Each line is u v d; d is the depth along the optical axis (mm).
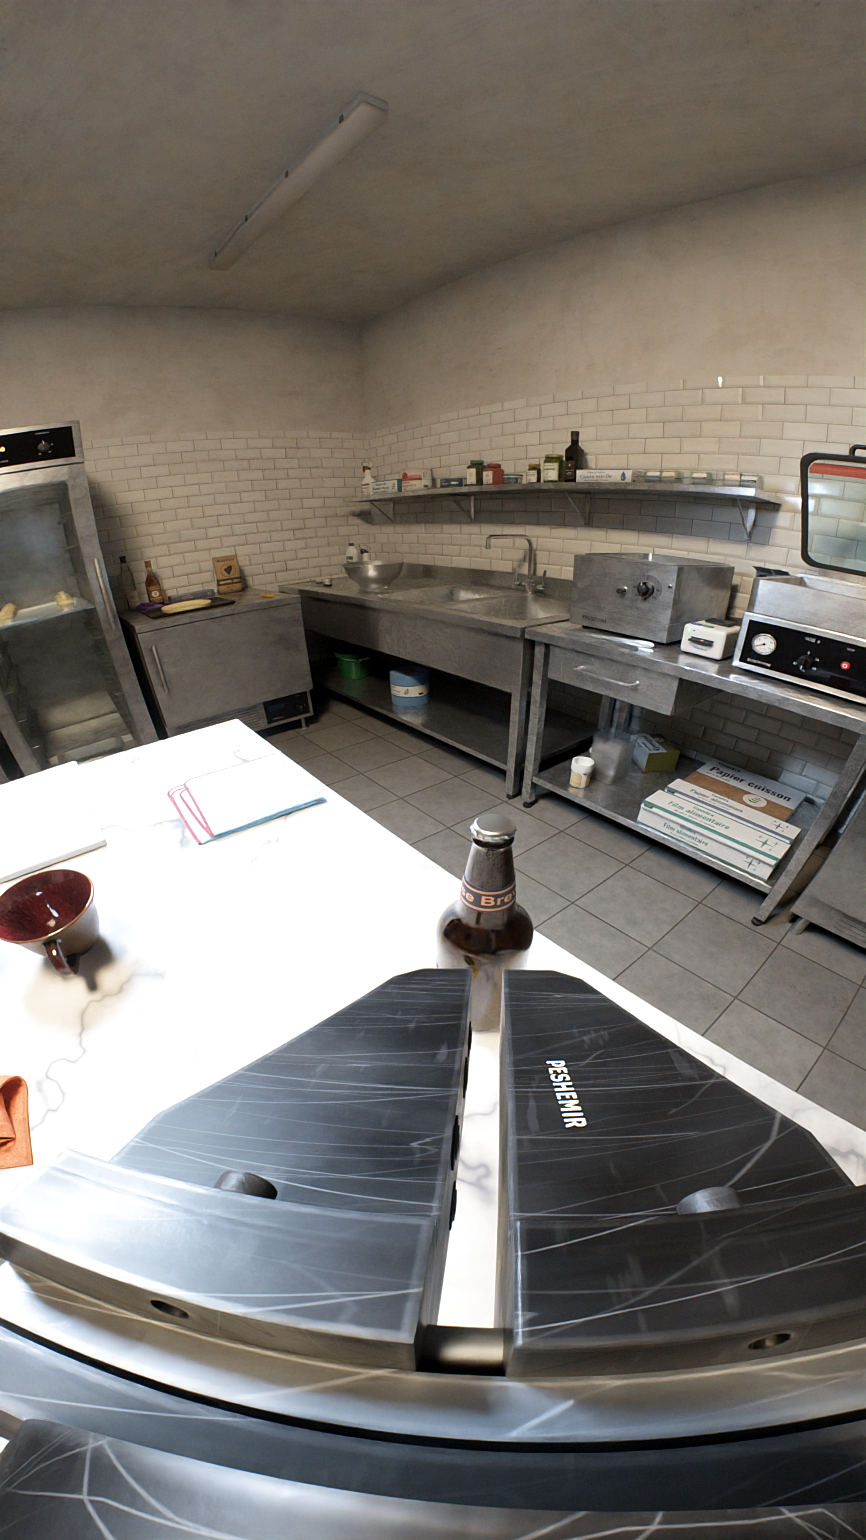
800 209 609
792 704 1058
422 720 2473
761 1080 286
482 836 240
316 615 2726
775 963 1260
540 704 1762
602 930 1450
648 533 1772
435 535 2672
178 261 1156
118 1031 338
